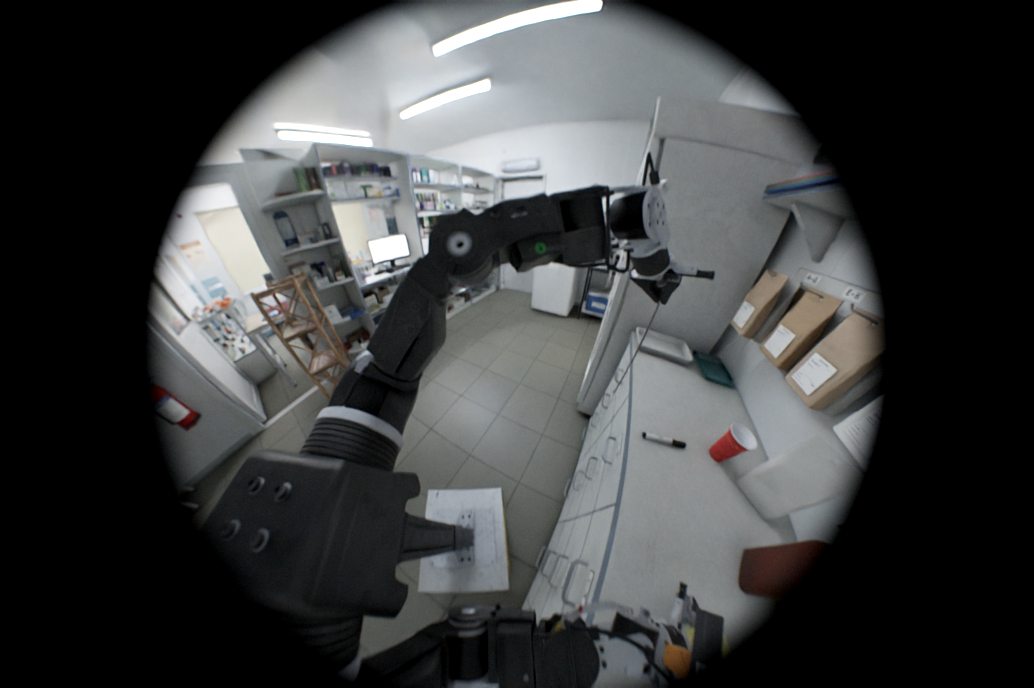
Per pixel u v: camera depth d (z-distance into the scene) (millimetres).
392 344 173
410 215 1708
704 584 179
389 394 192
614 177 1887
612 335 1018
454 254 150
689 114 343
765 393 423
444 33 523
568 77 925
